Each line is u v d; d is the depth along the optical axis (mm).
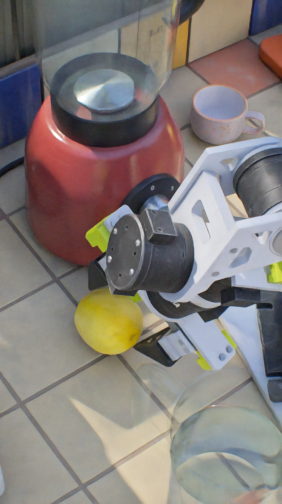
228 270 648
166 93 1098
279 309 877
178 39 1088
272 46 1131
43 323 882
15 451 793
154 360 859
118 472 784
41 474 780
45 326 880
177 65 1123
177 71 1125
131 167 832
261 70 1133
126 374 849
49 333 875
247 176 653
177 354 794
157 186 851
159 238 646
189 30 1093
